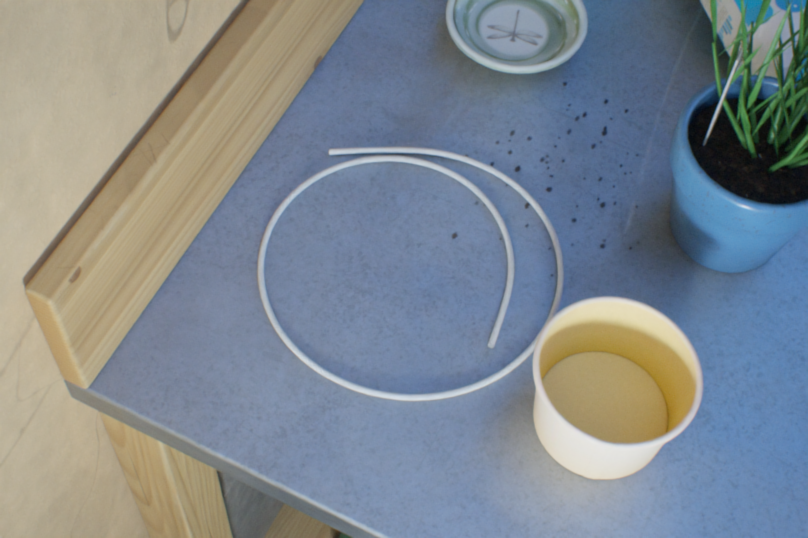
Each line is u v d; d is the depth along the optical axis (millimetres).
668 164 804
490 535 667
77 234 638
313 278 747
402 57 841
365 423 698
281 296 739
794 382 724
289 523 1228
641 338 695
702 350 732
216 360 715
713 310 747
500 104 824
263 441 690
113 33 608
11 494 716
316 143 800
